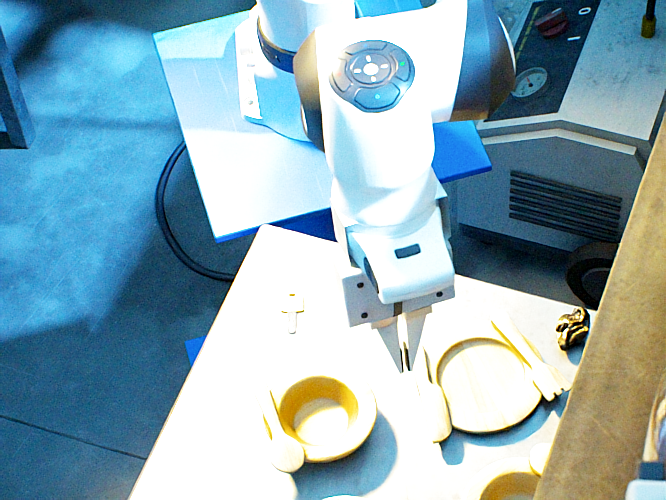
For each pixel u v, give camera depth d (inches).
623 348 47.33
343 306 58.61
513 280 113.75
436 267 54.46
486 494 64.96
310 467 66.93
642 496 34.10
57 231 117.00
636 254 49.10
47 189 119.07
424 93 52.58
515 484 65.50
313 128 54.85
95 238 116.59
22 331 112.47
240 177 79.55
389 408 68.34
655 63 103.27
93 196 118.62
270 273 72.18
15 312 113.33
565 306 70.86
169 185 118.99
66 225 117.27
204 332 112.06
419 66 54.85
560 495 44.83
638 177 101.98
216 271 114.78
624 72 102.93
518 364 69.07
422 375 68.32
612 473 45.16
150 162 120.19
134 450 107.23
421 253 54.67
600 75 102.85
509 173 105.83
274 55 77.06
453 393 68.42
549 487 44.97
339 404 68.19
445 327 70.43
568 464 45.34
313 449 66.04
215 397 68.83
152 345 111.60
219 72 83.23
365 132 51.80
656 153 51.16
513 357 69.27
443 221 56.97
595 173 103.03
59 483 106.06
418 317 60.02
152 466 67.13
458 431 67.66
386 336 60.21
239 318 70.94
